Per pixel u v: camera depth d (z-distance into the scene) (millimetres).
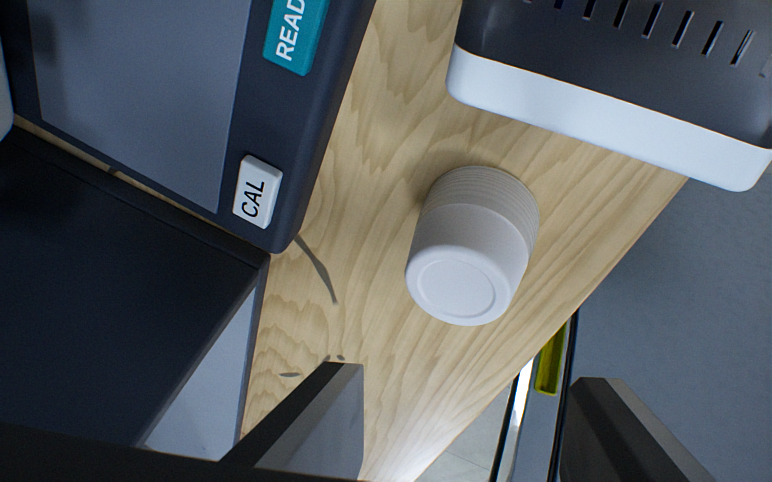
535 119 127
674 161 120
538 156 265
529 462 596
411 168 296
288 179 278
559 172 266
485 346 368
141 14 241
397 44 253
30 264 322
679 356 705
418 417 456
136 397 287
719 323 748
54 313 305
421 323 376
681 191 1001
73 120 306
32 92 306
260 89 248
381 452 522
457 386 408
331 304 397
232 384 499
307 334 433
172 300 335
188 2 228
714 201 978
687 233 905
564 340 728
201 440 631
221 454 637
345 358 436
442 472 2397
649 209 260
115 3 241
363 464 554
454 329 368
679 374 683
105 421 273
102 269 335
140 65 261
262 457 56
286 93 244
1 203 345
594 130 123
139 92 273
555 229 288
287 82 240
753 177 116
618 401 76
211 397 536
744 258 856
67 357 290
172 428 643
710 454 594
